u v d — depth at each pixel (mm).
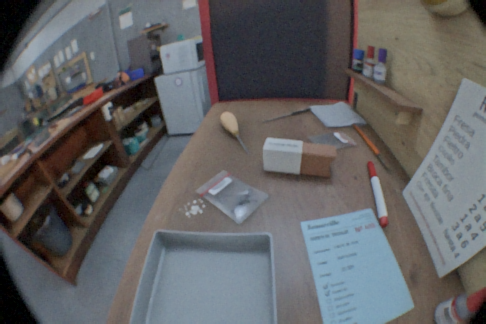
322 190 261
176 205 255
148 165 1638
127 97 1702
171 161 1662
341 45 466
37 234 505
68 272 652
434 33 138
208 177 299
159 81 1637
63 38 1543
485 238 75
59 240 655
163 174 1518
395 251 166
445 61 137
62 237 685
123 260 871
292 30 459
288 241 203
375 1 254
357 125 412
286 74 549
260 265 178
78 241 786
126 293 145
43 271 634
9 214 365
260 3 413
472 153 109
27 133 2110
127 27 1663
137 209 1209
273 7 419
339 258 176
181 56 1532
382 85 301
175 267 176
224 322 130
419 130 226
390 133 322
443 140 158
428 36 153
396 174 270
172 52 1503
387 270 150
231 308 141
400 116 247
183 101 1772
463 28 86
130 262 178
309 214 231
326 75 535
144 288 138
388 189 246
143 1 1466
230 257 187
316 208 237
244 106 530
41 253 608
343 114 450
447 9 87
